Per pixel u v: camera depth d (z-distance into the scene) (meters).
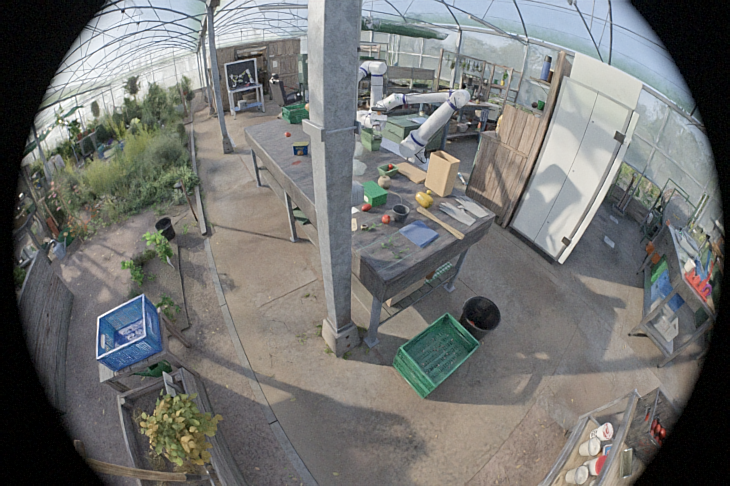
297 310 1.768
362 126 0.684
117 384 0.840
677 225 1.951
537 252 2.360
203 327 1.563
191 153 3.913
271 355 1.492
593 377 1.310
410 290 1.600
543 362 1.477
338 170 0.744
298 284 1.942
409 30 4.373
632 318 1.676
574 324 1.701
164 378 0.910
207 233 2.303
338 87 0.571
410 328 1.715
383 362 1.524
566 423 1.096
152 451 0.698
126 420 0.753
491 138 2.319
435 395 1.357
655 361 1.241
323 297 1.870
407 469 1.019
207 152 3.909
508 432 1.135
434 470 1.007
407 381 1.409
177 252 2.051
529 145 1.995
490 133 2.422
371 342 1.593
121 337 0.950
